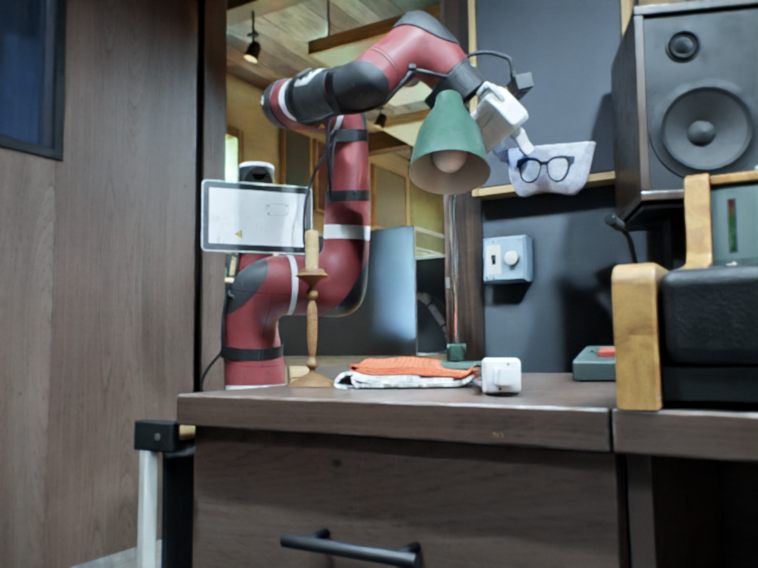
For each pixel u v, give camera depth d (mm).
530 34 1562
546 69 1537
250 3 4599
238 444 715
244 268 1526
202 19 2277
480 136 1073
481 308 1626
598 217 1512
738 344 470
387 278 4454
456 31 1710
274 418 663
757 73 1129
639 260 1463
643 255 1460
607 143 1459
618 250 1486
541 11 1553
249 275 1500
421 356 4378
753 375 472
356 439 644
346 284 1552
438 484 600
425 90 5425
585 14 1502
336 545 598
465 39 1696
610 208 1501
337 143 1600
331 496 654
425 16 1186
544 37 1545
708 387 485
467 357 1635
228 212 1587
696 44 1146
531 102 1549
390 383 767
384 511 624
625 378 503
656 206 1140
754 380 471
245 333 1526
